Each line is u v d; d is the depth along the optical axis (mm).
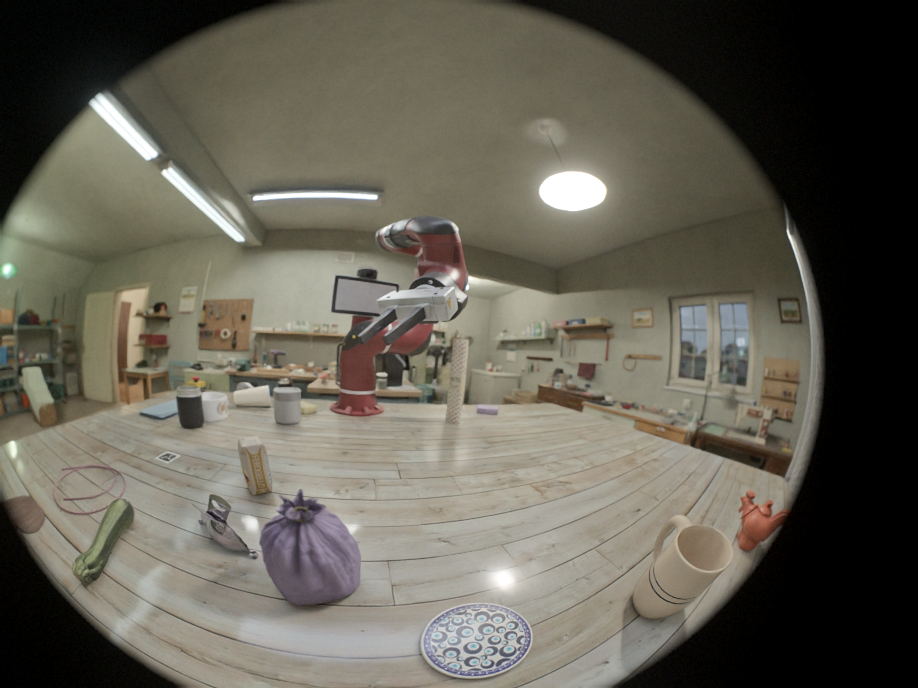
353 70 391
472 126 819
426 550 225
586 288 2449
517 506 312
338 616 112
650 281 1486
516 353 4098
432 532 262
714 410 783
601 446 525
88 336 1753
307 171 1349
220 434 501
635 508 220
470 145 1011
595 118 402
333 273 2545
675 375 1289
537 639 61
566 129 603
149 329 2176
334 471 424
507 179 1317
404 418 840
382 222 2318
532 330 3427
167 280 2174
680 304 1192
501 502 329
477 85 460
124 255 1918
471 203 1777
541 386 2887
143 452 298
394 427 733
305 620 98
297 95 529
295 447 511
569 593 110
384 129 922
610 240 1725
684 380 1179
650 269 1451
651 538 135
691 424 781
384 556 212
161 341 2087
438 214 2063
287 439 551
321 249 2496
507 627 85
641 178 683
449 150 1098
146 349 2195
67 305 1426
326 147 1079
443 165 1282
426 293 359
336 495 342
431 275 408
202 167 867
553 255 2543
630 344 1838
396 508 320
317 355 2597
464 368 786
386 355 1683
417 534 258
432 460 506
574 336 2703
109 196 648
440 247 434
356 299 856
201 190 1057
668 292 1288
